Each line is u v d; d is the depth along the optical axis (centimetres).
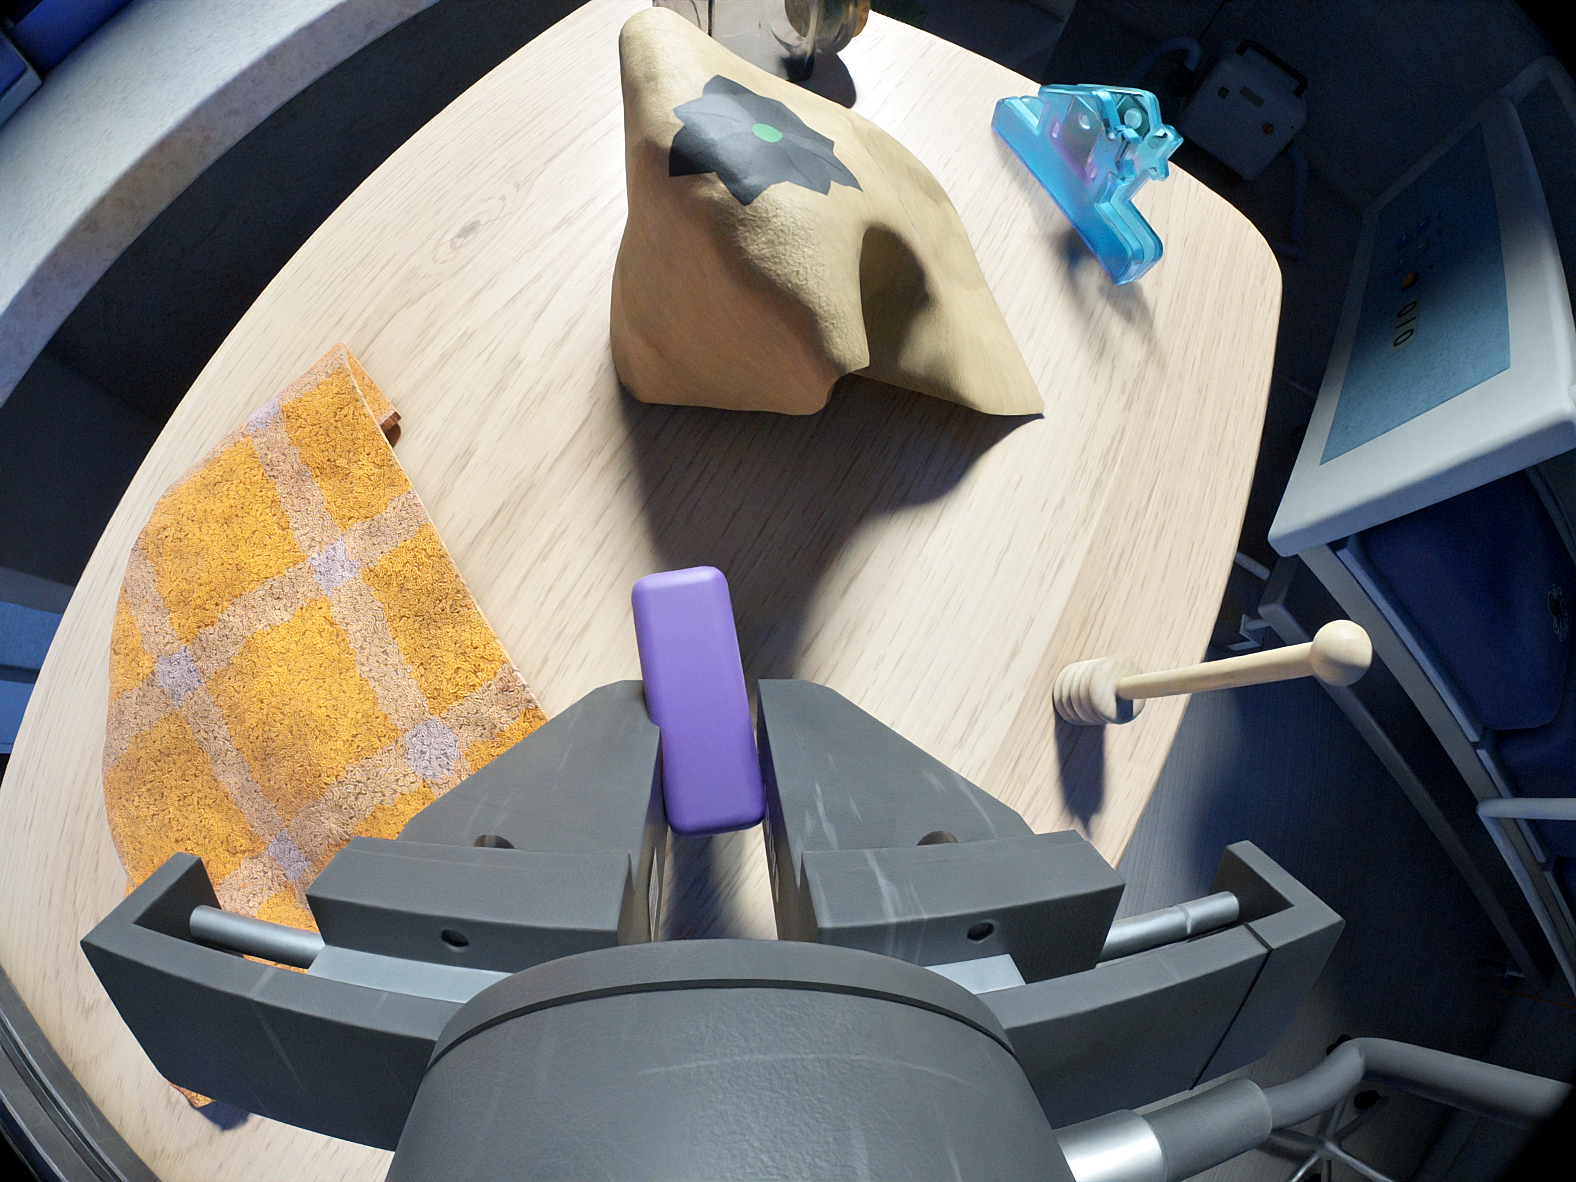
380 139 70.5
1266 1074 90.0
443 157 22.3
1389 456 44.6
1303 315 132.6
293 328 20.1
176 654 15.0
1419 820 104.4
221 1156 12.9
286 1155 13.4
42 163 16.9
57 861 14.7
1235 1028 5.4
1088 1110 5.4
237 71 18.3
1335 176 146.3
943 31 100.2
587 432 19.8
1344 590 59.2
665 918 16.9
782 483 19.9
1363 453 49.3
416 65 65.2
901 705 18.7
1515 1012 87.5
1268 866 6.5
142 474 18.4
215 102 18.4
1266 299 23.9
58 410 41.5
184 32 19.3
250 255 65.9
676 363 17.9
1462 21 73.4
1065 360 21.8
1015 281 22.4
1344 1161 69.4
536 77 23.7
